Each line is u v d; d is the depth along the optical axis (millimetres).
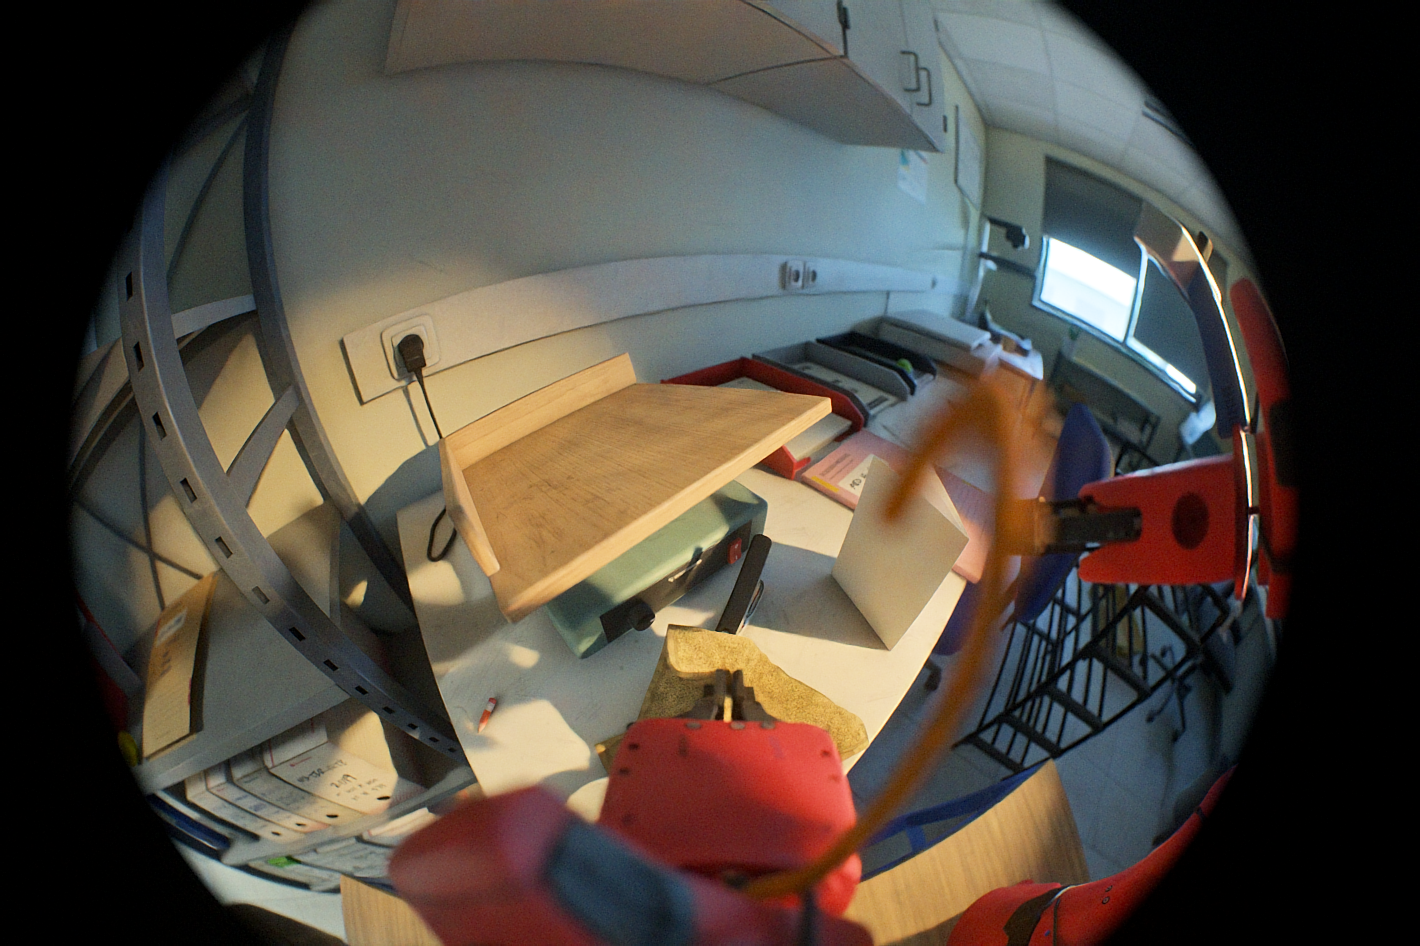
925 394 919
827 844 77
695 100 483
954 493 548
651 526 251
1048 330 2008
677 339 800
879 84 330
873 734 285
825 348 994
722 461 283
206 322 114
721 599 424
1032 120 883
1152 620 822
